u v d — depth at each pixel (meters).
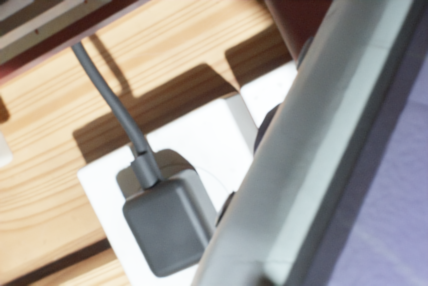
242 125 0.339
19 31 0.167
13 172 0.406
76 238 0.401
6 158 0.359
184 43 0.365
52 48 0.206
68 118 0.391
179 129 0.338
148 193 0.323
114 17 0.204
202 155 0.336
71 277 0.407
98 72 0.328
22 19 0.163
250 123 0.351
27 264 0.416
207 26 0.360
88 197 0.359
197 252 0.318
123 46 0.375
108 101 0.328
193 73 0.366
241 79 0.359
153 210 0.321
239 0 0.353
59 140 0.394
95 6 0.201
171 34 0.366
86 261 0.409
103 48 0.378
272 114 0.093
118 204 0.353
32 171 0.402
